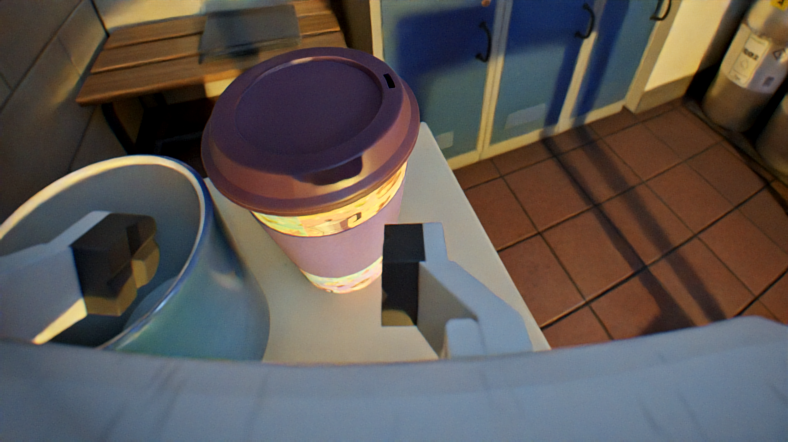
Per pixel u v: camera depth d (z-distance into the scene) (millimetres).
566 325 776
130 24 903
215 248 117
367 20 762
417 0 746
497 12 854
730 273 877
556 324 778
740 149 1240
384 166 128
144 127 1003
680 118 1376
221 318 119
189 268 103
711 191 1096
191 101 1089
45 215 116
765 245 941
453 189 243
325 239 135
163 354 96
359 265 164
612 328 772
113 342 83
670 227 991
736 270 883
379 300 182
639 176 1142
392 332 170
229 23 885
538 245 938
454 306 67
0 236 100
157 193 145
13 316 56
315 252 143
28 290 58
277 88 148
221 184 116
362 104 147
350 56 166
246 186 114
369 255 163
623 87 1291
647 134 1297
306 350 159
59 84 649
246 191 115
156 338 92
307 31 914
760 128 1327
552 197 1063
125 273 74
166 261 166
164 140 928
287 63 160
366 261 166
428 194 238
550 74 1064
